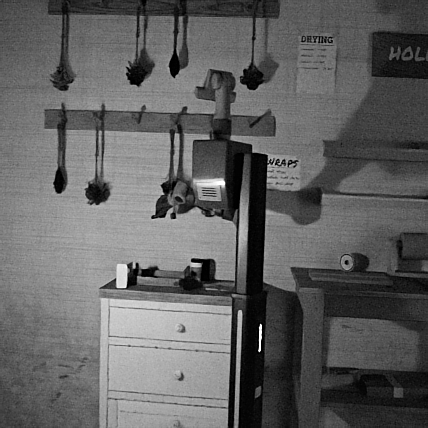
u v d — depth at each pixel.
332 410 2.941
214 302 2.506
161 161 2.952
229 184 1.956
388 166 2.864
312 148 2.889
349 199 2.780
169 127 2.920
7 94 3.000
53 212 3.008
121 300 2.557
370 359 2.914
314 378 2.346
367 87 2.854
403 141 2.852
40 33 2.971
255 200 1.961
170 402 2.560
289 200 2.904
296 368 2.831
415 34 2.804
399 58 2.816
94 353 3.025
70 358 3.037
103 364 2.576
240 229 1.980
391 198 2.758
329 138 2.880
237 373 1.984
